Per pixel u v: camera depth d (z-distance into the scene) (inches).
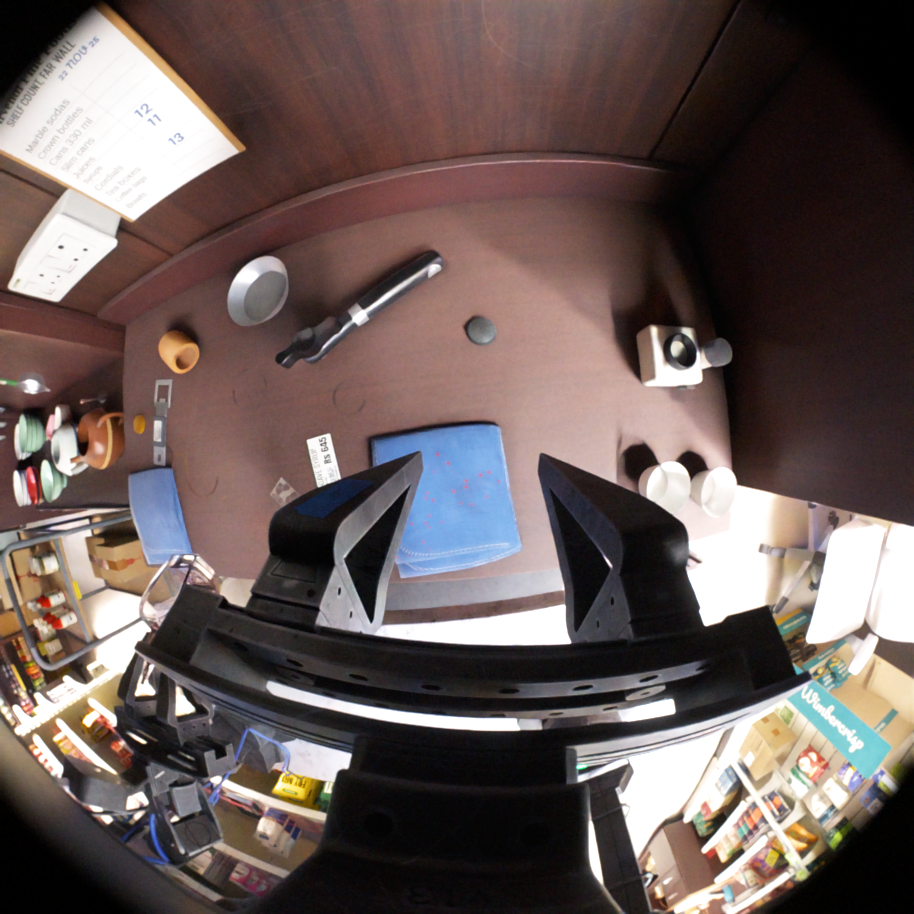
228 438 14.85
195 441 15.12
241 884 13.85
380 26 4.03
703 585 15.93
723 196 8.99
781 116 3.61
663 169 9.41
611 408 12.96
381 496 4.00
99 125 2.91
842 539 25.25
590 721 14.02
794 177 4.79
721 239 10.40
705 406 12.43
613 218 12.41
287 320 14.24
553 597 18.22
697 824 36.20
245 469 14.80
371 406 13.98
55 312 10.03
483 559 13.42
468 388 13.54
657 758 46.82
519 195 12.53
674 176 9.63
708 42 2.68
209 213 10.32
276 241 13.41
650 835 47.50
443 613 18.83
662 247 12.22
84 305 11.84
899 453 3.60
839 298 5.13
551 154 9.96
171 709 5.90
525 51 5.12
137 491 15.30
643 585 2.50
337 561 2.95
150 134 4.45
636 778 47.51
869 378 4.61
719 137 6.78
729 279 10.87
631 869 4.54
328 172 10.28
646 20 2.85
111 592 60.70
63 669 61.73
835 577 25.37
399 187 11.41
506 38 4.66
